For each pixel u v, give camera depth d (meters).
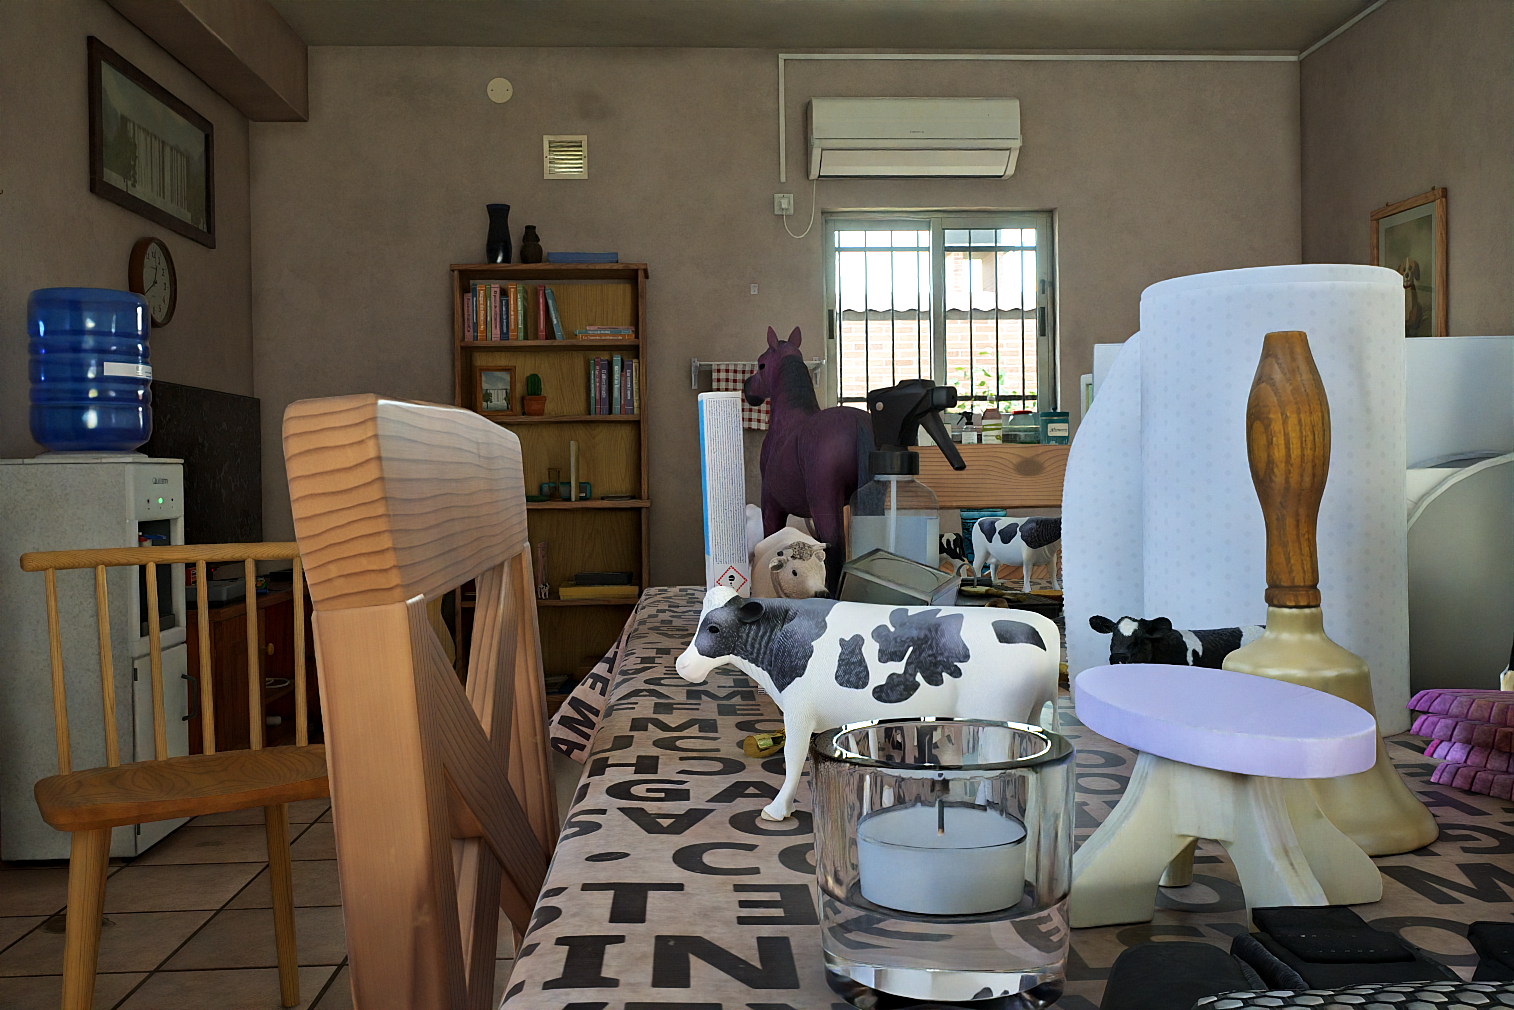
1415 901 0.343
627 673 0.744
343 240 5.017
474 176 5.045
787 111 5.114
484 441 0.743
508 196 5.053
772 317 5.117
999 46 5.131
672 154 5.089
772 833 0.415
